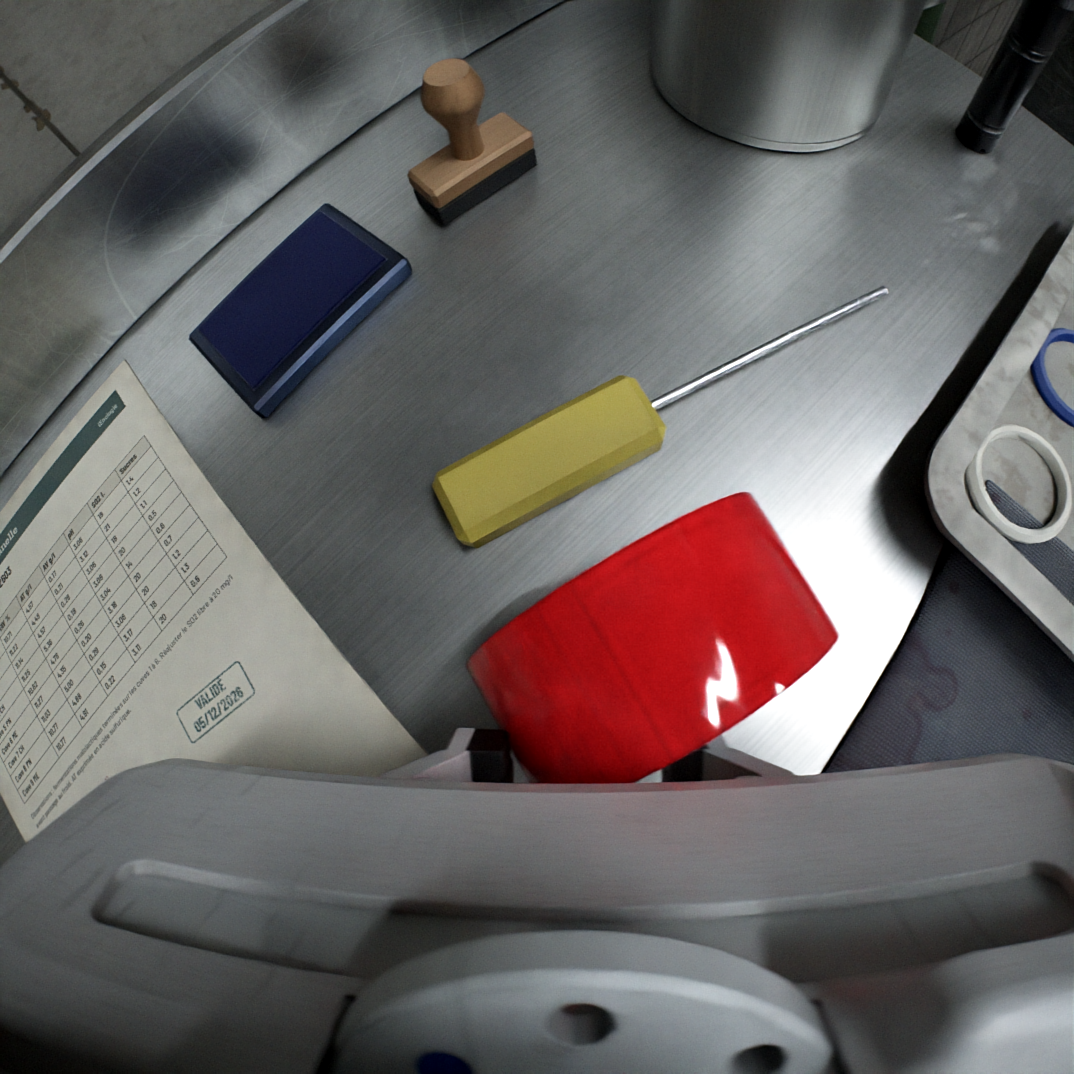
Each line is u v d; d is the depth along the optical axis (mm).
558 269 265
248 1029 51
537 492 226
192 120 228
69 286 242
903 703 208
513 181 280
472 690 231
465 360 260
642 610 132
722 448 240
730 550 139
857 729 208
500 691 151
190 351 281
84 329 266
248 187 280
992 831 79
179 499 262
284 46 230
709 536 139
